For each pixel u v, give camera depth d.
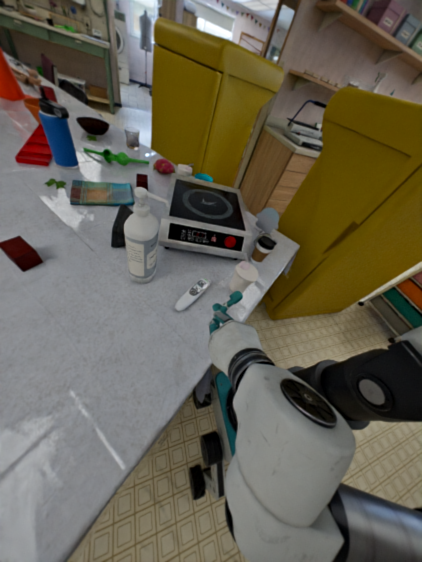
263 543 0.142
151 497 0.778
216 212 0.718
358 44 1.670
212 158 1.581
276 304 1.413
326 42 1.606
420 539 0.164
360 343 1.576
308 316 1.621
